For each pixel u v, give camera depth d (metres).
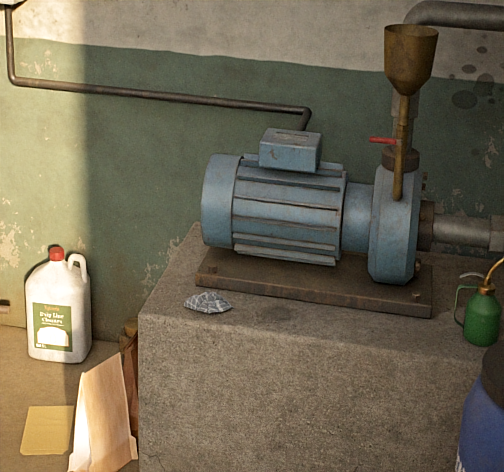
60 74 2.618
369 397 2.004
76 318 2.676
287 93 2.495
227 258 2.262
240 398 2.073
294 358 2.014
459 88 2.393
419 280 2.197
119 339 2.627
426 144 2.457
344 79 2.450
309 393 2.032
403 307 2.095
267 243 2.156
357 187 2.135
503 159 2.425
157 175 2.650
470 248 2.518
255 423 2.085
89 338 2.769
